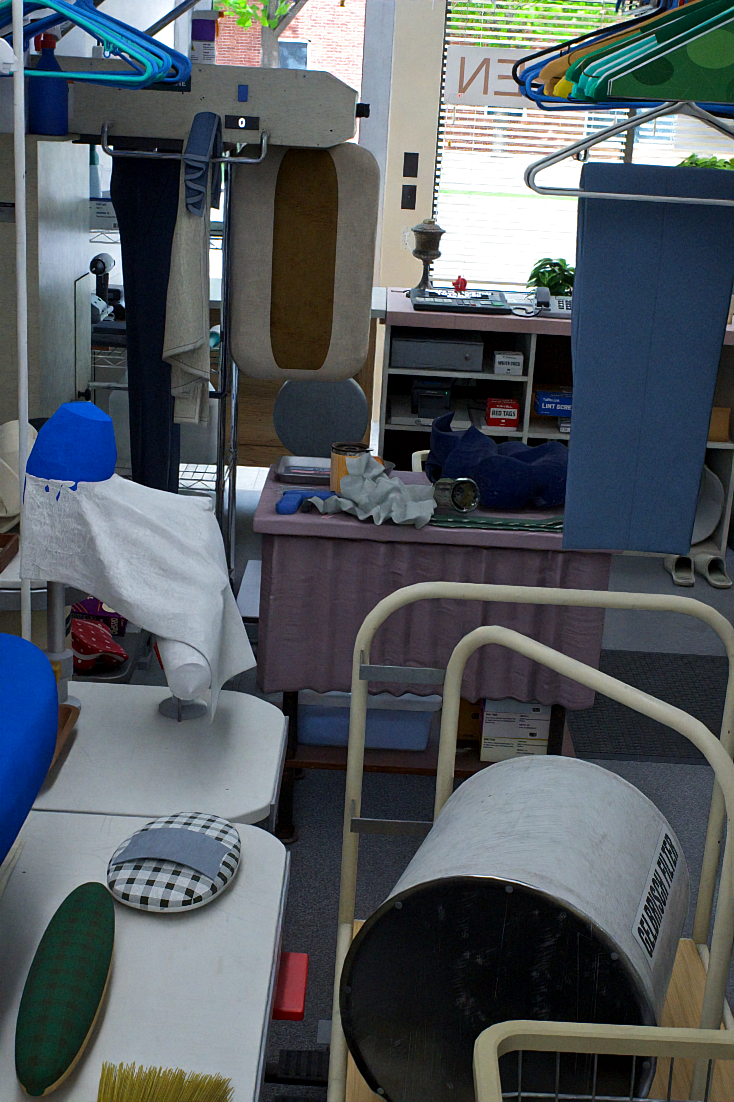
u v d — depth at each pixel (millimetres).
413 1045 1854
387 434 6002
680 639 4722
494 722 3292
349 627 3132
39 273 3418
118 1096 1280
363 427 4202
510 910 1767
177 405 3536
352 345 3943
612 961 1736
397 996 1844
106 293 4942
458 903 1787
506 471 3143
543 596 2215
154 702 2193
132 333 3651
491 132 7094
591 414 2277
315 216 3826
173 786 1939
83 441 1996
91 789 1918
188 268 3336
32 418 3515
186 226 3319
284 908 1672
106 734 2079
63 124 3359
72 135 3416
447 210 7207
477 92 6974
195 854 1643
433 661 3170
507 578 3085
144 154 3370
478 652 3135
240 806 1896
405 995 1840
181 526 2043
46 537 2033
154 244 3555
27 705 1475
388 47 7014
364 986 1856
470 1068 1836
